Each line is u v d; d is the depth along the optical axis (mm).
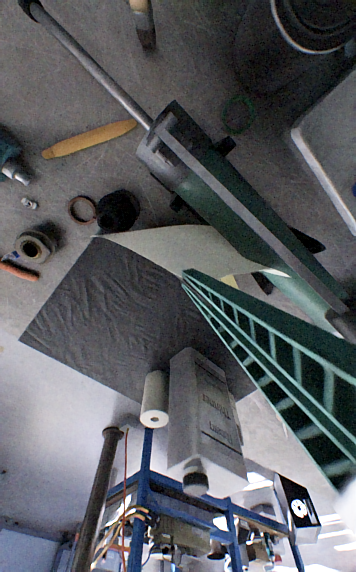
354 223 313
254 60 203
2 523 2862
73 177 301
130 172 299
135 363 457
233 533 1912
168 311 400
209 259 173
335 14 151
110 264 358
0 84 256
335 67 254
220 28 238
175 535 1520
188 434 300
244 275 372
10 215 322
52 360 1678
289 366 77
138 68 252
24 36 239
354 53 239
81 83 257
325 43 156
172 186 217
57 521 3013
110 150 287
